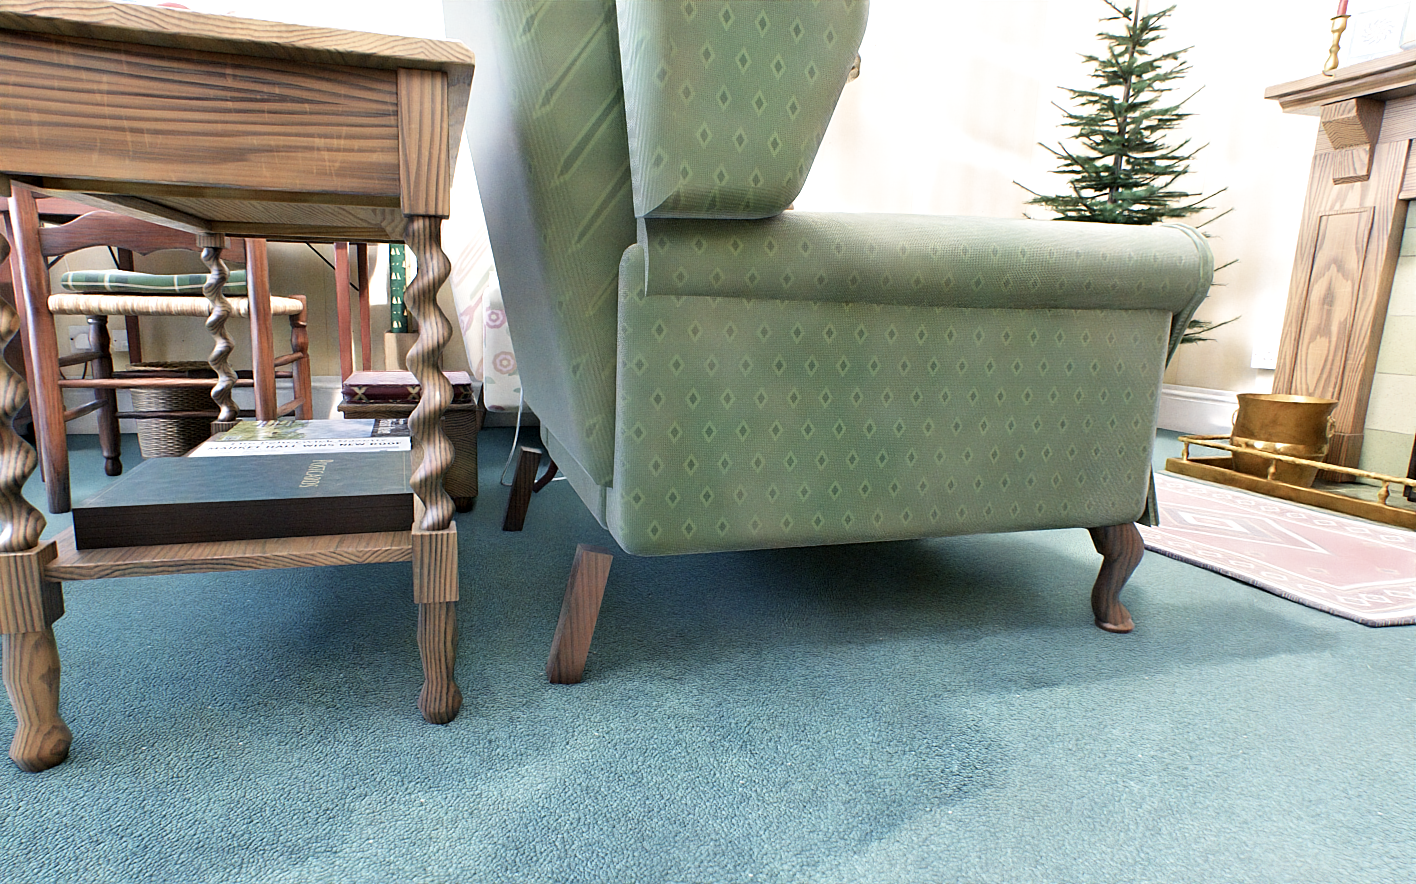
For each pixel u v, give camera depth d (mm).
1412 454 2028
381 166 758
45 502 1721
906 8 3046
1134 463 1110
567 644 963
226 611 1162
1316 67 2360
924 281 949
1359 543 1644
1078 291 1013
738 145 819
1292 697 982
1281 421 2126
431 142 755
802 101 841
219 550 802
